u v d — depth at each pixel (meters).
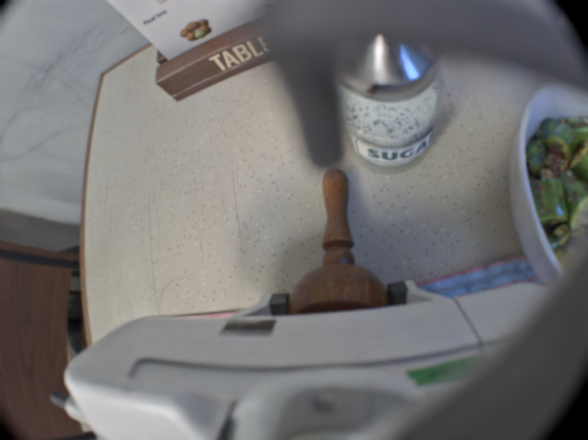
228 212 0.233
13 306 0.354
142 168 0.273
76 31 0.276
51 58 0.298
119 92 0.318
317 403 0.065
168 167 0.262
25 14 0.210
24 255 0.377
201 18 0.213
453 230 0.180
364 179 0.206
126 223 0.265
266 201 0.225
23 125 0.400
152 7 0.186
